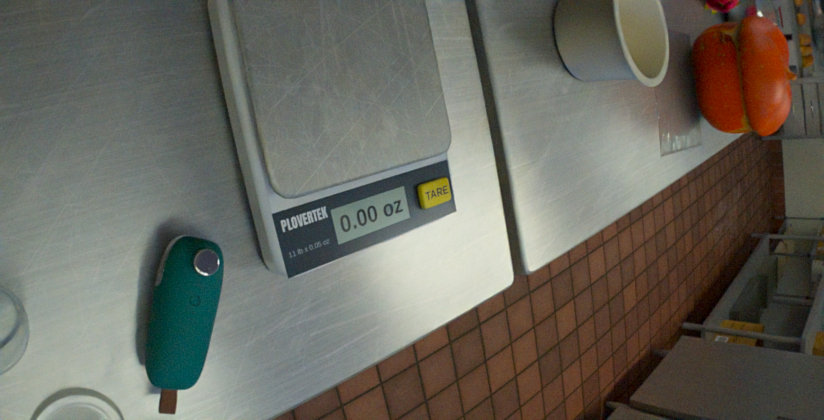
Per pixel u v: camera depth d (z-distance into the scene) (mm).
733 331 2787
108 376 324
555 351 2219
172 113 356
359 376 1550
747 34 846
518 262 624
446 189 472
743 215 4231
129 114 335
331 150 387
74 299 311
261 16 347
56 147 303
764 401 2017
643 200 827
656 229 2884
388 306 485
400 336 495
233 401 386
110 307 328
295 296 423
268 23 351
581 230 698
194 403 366
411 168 455
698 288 3422
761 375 2207
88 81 315
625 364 2681
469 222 554
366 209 424
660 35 662
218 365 379
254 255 400
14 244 286
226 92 366
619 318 2604
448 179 483
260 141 353
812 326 2522
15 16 280
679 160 935
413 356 1688
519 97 607
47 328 298
